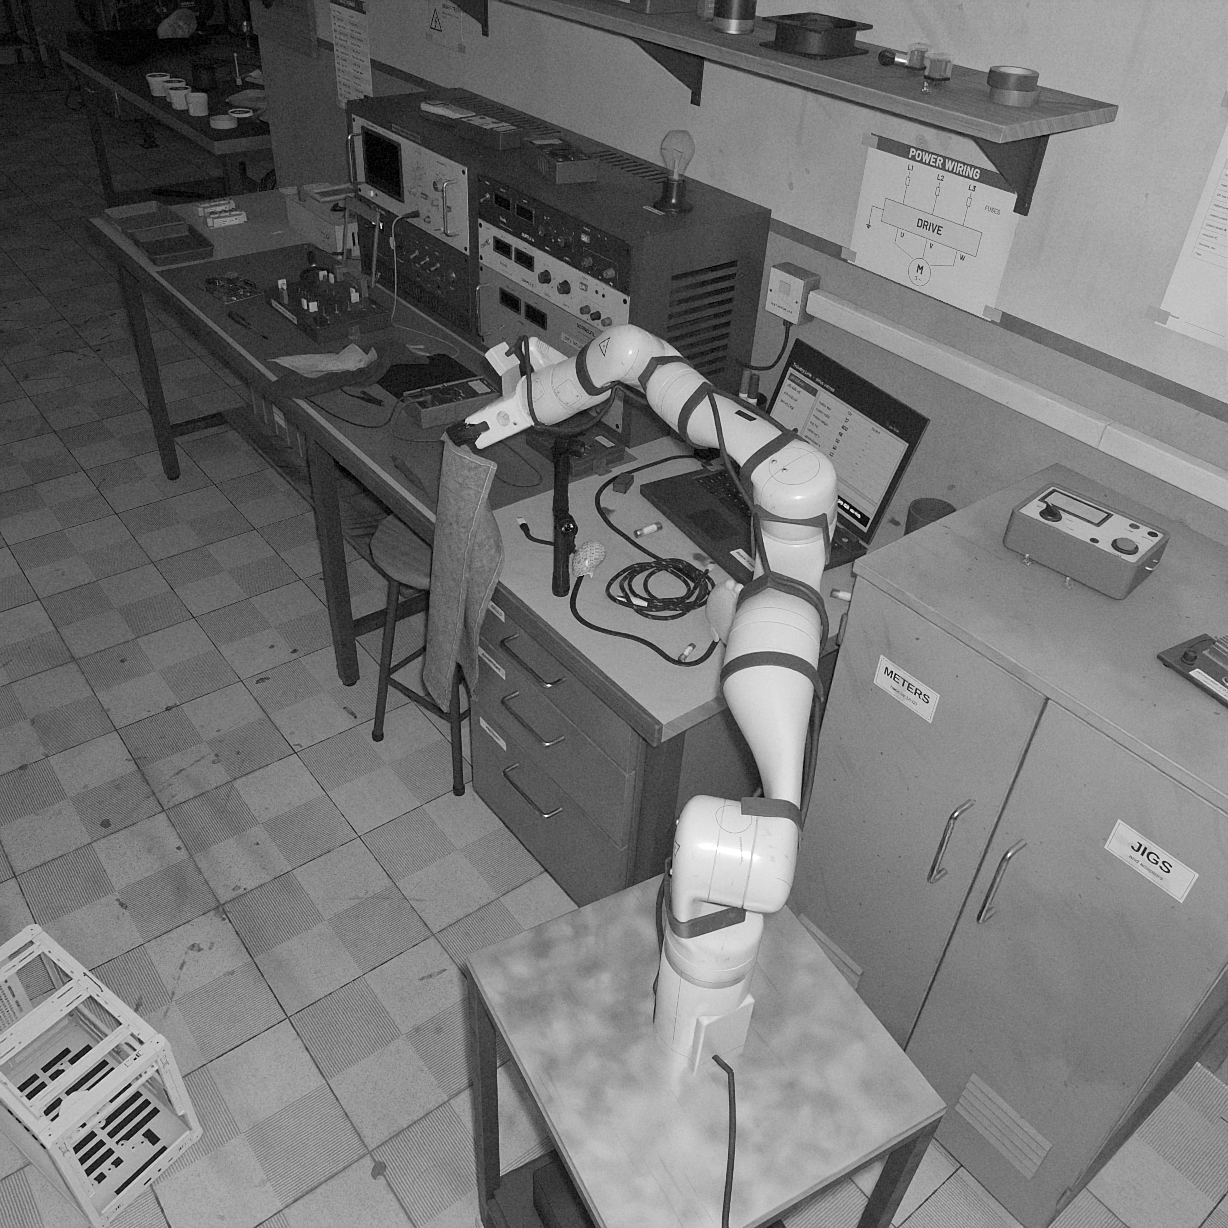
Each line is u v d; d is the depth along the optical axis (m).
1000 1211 1.743
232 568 3.022
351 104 2.419
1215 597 1.401
